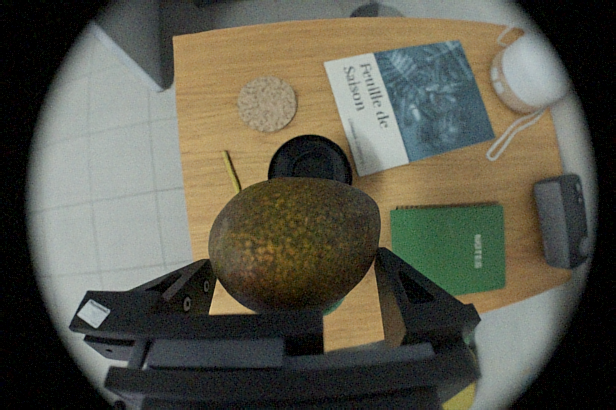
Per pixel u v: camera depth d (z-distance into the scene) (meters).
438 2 0.723
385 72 0.410
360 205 0.121
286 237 0.095
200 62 0.392
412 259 0.391
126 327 0.070
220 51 0.395
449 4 0.677
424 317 0.095
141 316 0.074
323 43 0.409
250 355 0.067
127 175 1.079
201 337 0.069
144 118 1.096
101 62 1.089
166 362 0.065
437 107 0.414
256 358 0.066
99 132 1.075
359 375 0.059
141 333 0.069
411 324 0.093
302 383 0.059
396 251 0.390
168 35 1.122
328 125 0.403
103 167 1.070
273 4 1.170
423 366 0.060
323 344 0.075
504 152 0.427
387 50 0.412
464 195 0.416
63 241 1.037
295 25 0.407
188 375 0.060
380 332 0.394
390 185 0.406
